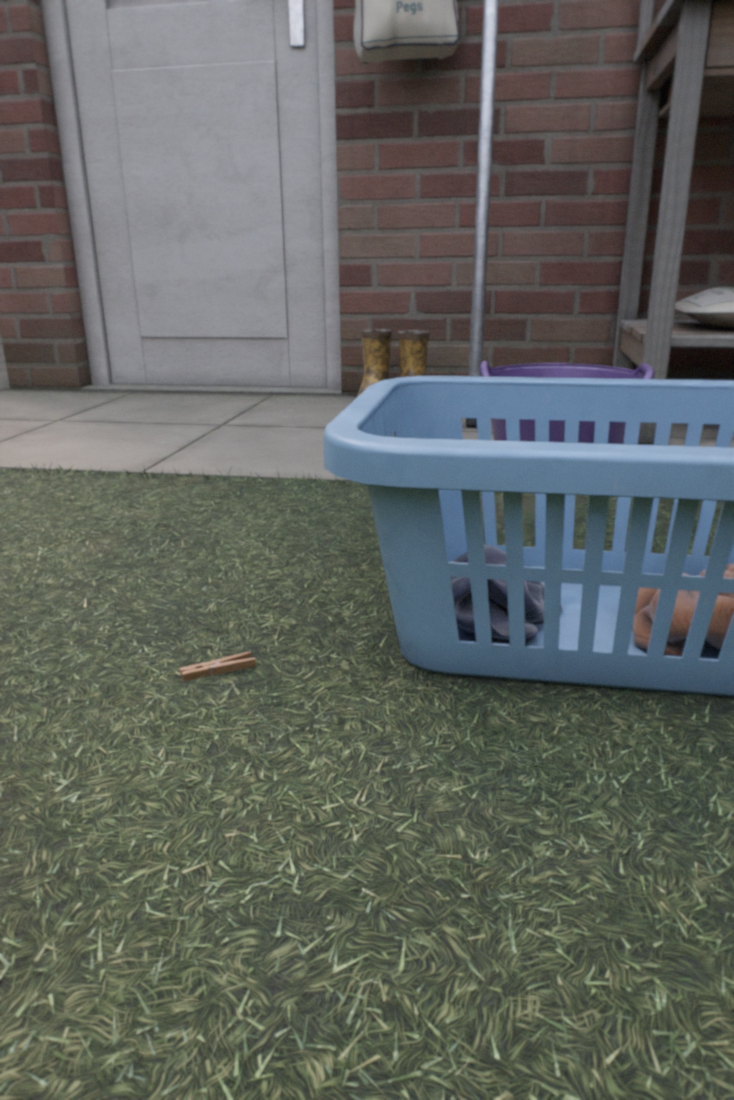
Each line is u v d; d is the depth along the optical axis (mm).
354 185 2075
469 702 714
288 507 1275
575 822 562
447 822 563
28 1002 429
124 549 1100
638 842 542
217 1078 388
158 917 485
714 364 2072
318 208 2197
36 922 482
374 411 776
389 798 589
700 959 451
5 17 2082
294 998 430
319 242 2229
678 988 433
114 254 2347
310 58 2067
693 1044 400
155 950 461
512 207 2026
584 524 1179
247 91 2116
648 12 1779
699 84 1410
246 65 2094
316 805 582
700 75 1405
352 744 655
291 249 2250
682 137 1444
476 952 458
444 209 2057
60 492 1372
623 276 1976
